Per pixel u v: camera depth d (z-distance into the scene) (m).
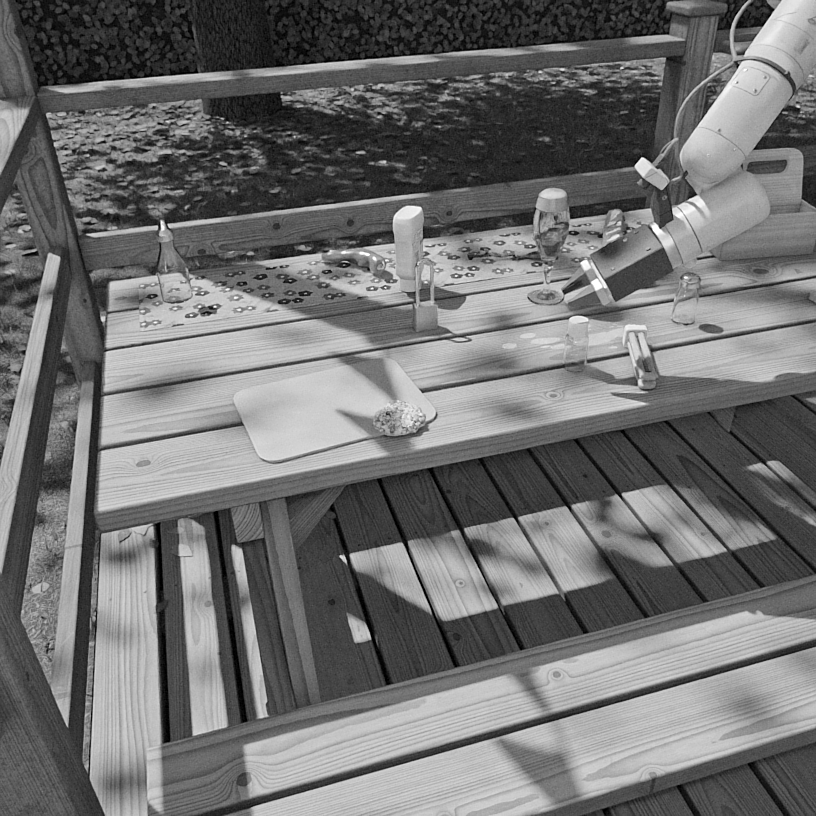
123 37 6.461
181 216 4.020
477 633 1.755
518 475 2.213
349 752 1.037
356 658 1.707
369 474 1.077
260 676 1.675
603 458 2.266
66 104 1.780
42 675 1.005
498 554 1.957
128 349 1.332
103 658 1.725
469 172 4.488
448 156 4.756
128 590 1.890
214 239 2.065
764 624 1.194
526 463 2.257
